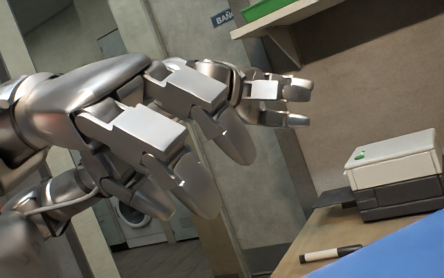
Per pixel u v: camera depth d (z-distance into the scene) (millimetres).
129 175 330
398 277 137
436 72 979
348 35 1044
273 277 843
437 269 134
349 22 1035
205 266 3313
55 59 5112
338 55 1067
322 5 954
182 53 2622
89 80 262
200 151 2718
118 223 4593
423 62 985
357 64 1052
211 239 2814
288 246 2634
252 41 1149
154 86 286
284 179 2530
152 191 323
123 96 268
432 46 969
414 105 1018
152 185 327
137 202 321
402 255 150
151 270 3686
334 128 1119
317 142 1150
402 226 855
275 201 2595
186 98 279
